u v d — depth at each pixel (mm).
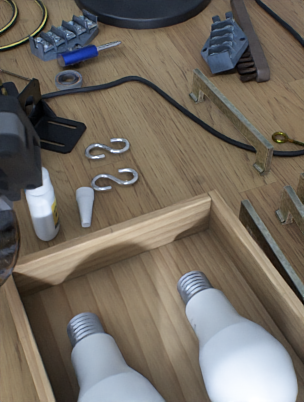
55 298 473
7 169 258
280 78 680
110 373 376
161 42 734
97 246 469
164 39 738
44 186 476
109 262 491
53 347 444
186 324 456
